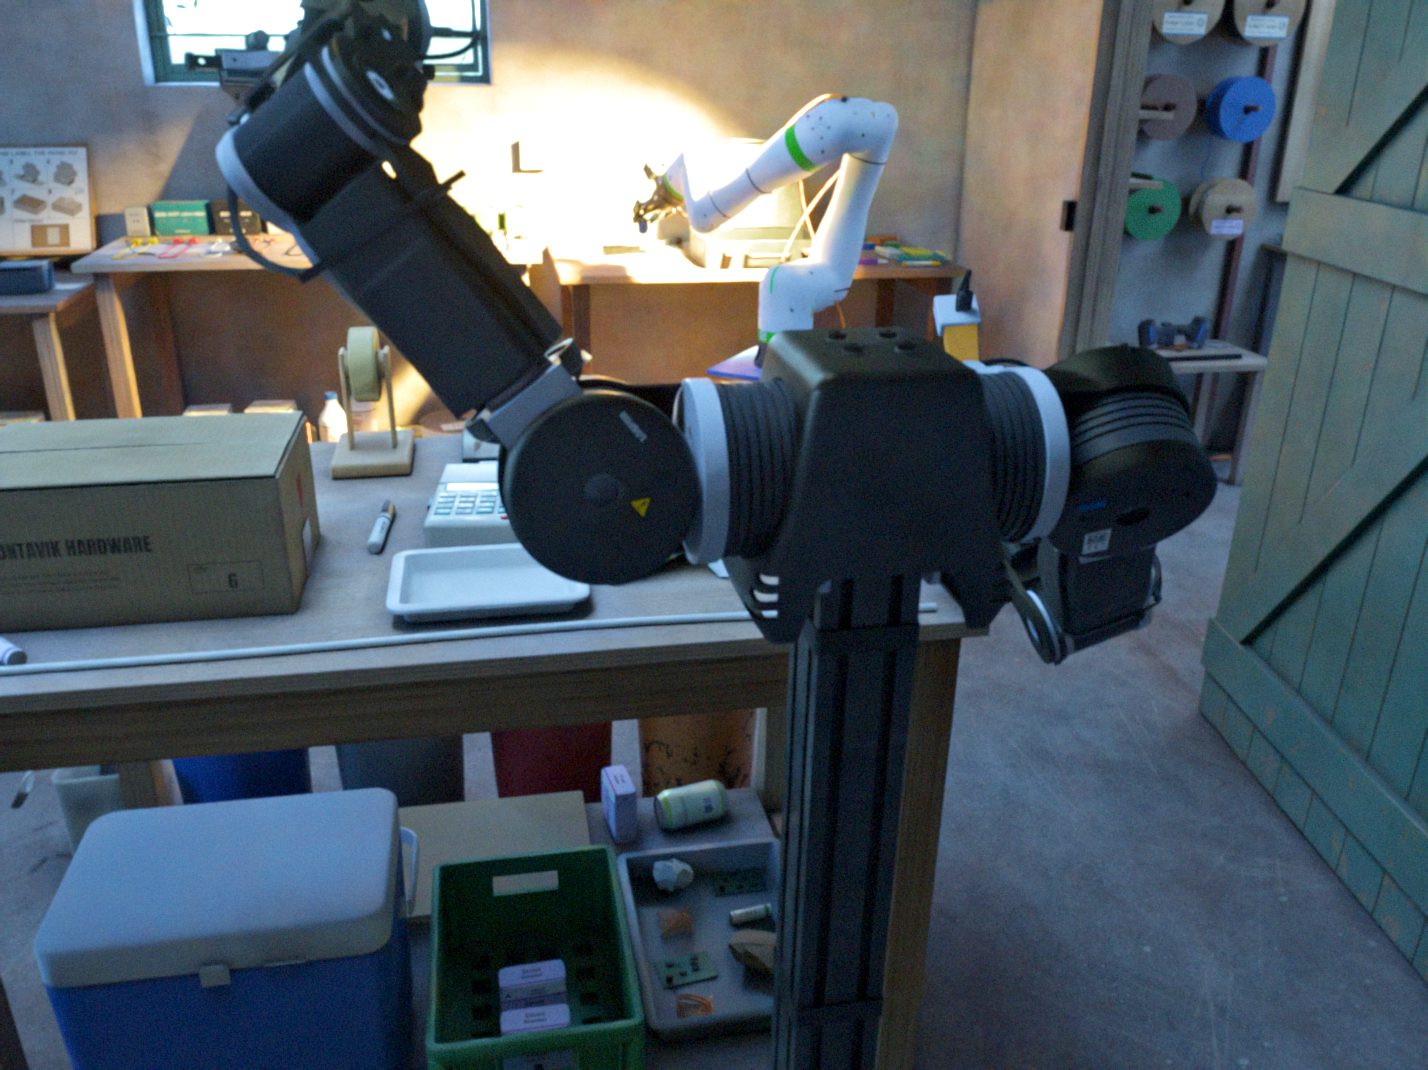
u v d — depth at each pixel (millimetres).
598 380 630
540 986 1441
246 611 1146
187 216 3369
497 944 1639
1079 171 3124
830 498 605
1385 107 1912
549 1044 1315
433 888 1541
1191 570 3422
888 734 710
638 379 3949
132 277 3203
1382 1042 1760
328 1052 1316
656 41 3550
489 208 3518
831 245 2892
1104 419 646
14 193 3281
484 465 1465
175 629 1123
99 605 1115
